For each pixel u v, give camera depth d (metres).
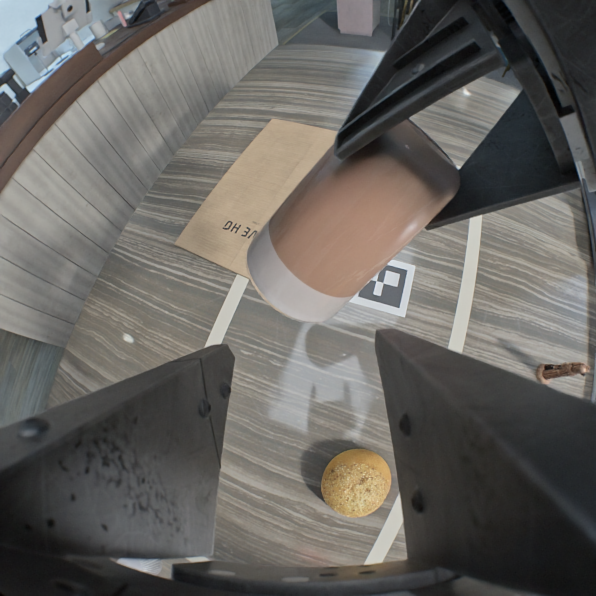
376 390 0.296
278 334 0.331
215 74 1.044
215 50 0.961
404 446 0.061
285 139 0.439
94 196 0.773
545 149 0.084
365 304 0.331
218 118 0.496
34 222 0.590
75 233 0.750
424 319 0.316
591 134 0.052
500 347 0.292
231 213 0.395
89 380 0.337
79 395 0.330
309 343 0.323
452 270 0.332
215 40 0.926
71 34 0.538
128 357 0.342
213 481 0.071
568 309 0.291
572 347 0.274
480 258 0.333
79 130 0.616
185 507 0.054
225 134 0.471
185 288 0.367
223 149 0.456
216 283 0.364
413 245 0.350
